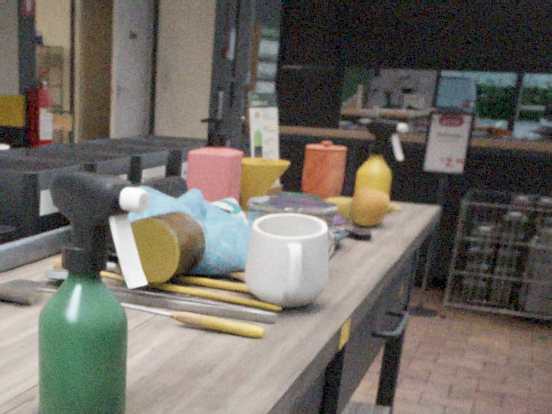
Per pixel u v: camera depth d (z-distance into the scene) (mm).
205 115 8821
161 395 676
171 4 8600
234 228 1053
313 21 4850
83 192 563
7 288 912
